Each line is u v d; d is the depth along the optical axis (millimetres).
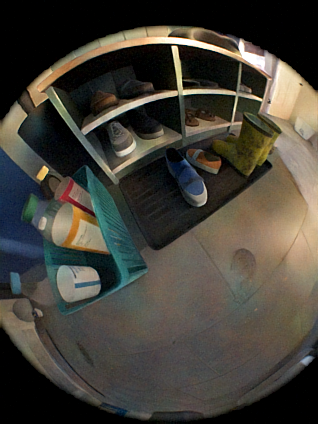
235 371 114
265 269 249
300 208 277
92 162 390
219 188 342
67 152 252
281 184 323
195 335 220
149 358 195
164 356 197
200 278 275
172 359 189
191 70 215
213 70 156
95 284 202
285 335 123
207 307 246
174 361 185
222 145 332
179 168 295
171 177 379
